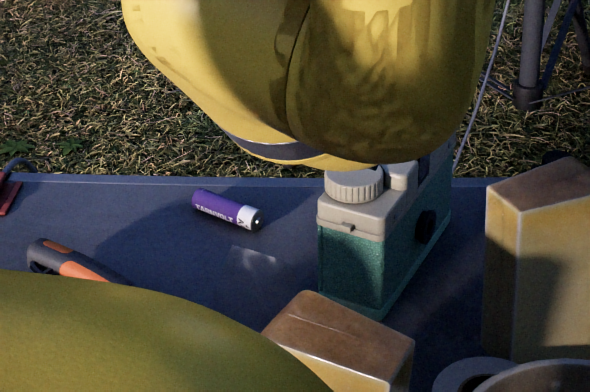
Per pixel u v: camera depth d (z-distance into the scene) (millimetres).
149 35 307
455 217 565
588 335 423
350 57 255
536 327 414
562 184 400
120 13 2493
